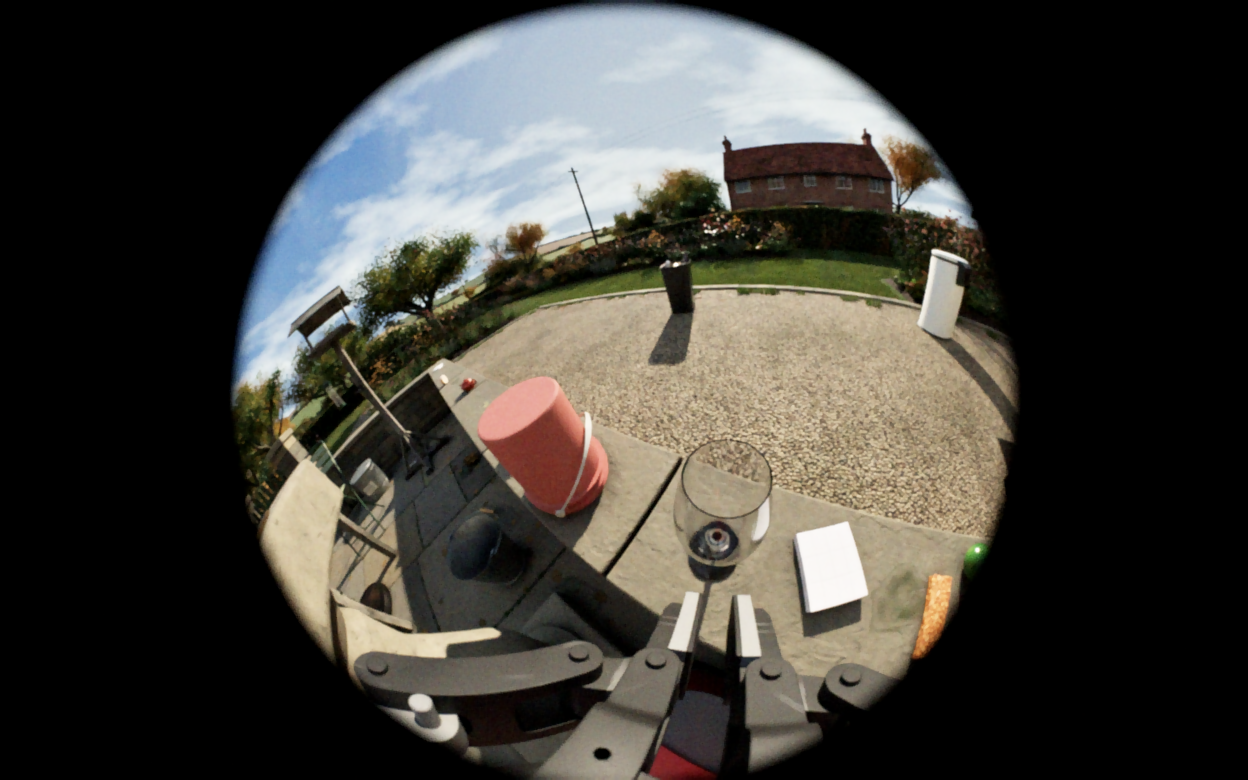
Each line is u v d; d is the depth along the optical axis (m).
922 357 0.774
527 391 0.346
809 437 0.787
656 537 0.305
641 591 0.247
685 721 0.166
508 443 0.270
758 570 0.222
